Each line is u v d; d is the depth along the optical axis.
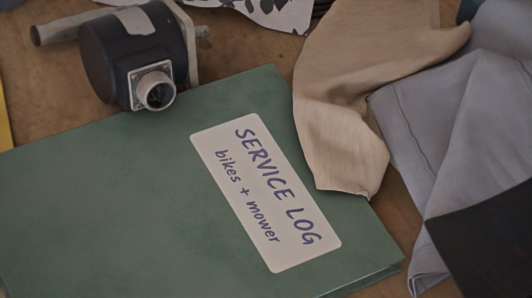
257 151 0.866
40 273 0.784
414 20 1.003
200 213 0.829
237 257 0.812
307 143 0.862
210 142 0.865
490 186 0.874
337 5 0.993
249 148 0.867
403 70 0.917
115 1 0.981
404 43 0.952
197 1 0.972
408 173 0.874
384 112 0.896
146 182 0.838
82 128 0.857
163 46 0.873
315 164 0.855
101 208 0.820
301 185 0.854
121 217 0.818
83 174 0.834
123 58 0.859
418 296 0.831
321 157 0.857
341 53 0.944
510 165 0.882
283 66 0.958
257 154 0.865
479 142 0.878
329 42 0.959
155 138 0.861
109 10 0.948
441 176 0.861
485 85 0.895
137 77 0.849
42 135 0.887
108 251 0.801
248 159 0.861
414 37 0.957
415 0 1.015
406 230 0.867
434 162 0.880
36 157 0.837
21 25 0.956
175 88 0.857
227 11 0.991
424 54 0.933
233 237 0.821
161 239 0.812
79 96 0.915
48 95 0.913
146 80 0.848
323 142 0.867
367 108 0.904
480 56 0.910
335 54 0.945
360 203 0.852
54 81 0.922
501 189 0.876
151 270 0.797
